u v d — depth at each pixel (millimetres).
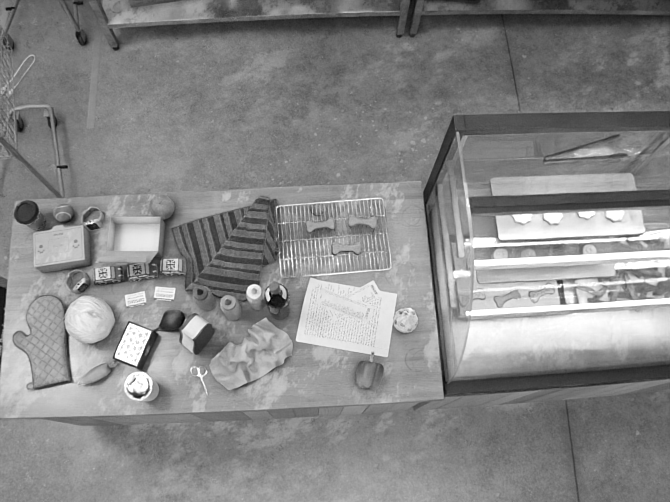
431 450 2876
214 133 3331
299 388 2065
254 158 3292
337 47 3502
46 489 2788
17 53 3466
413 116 3382
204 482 2816
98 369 2029
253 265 2166
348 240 2218
